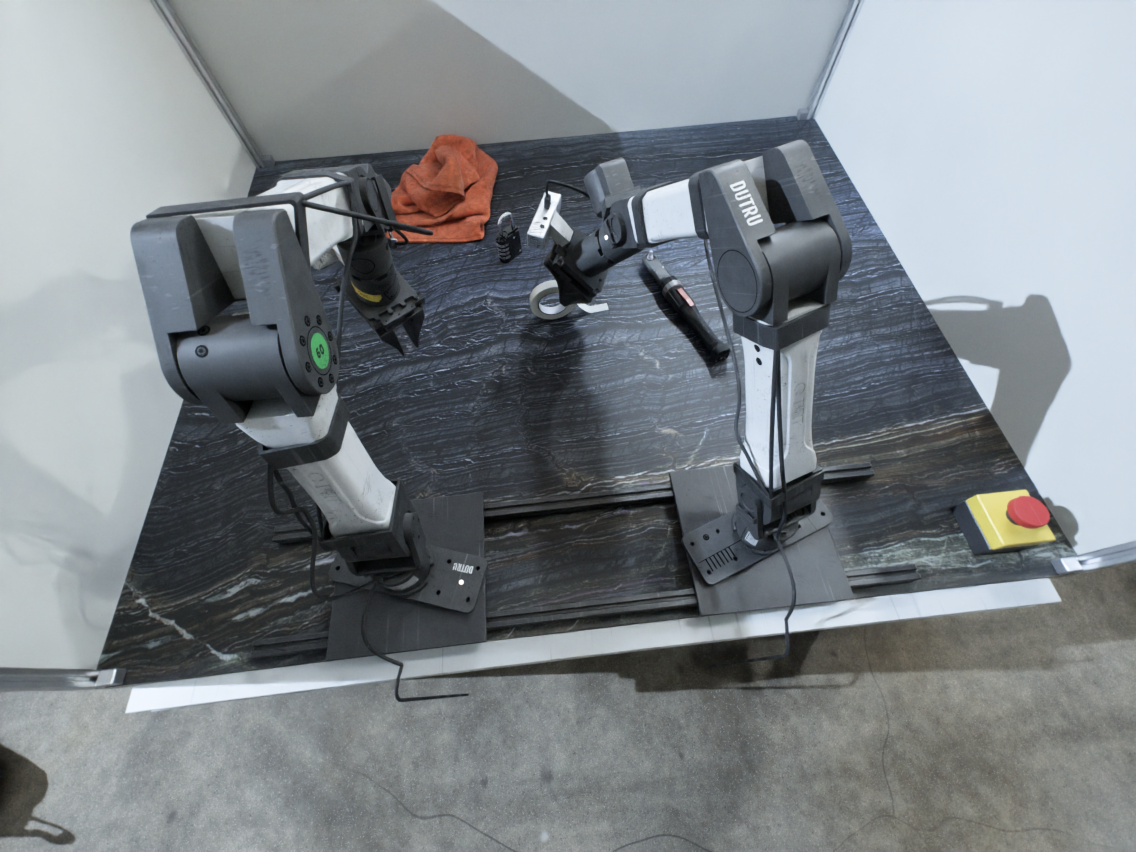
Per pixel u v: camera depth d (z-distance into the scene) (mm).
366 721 1240
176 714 1259
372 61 963
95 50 720
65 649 588
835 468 705
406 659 620
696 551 637
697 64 1029
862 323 854
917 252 876
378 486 495
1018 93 674
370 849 1121
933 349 824
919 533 678
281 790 1177
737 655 1290
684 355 831
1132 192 559
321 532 494
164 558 687
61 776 1204
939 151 809
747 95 1096
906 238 898
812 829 1119
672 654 1295
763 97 1103
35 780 1201
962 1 743
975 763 1171
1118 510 606
